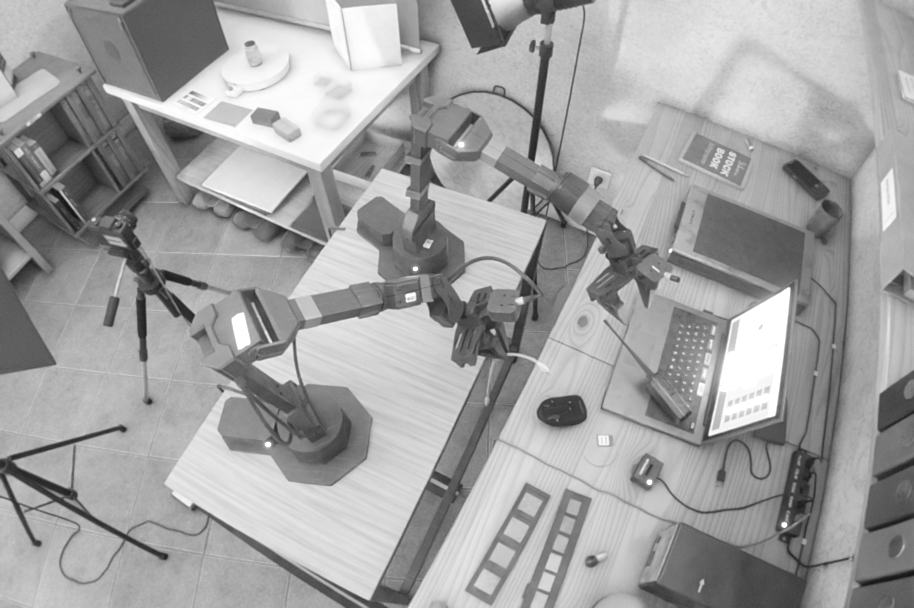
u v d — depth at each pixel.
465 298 1.198
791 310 0.958
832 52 1.246
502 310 0.812
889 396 0.479
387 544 0.909
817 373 1.115
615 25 1.536
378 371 1.099
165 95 1.747
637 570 0.908
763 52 1.359
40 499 1.639
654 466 0.989
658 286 0.826
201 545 1.589
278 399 0.802
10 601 1.431
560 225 2.326
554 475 1.014
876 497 0.427
